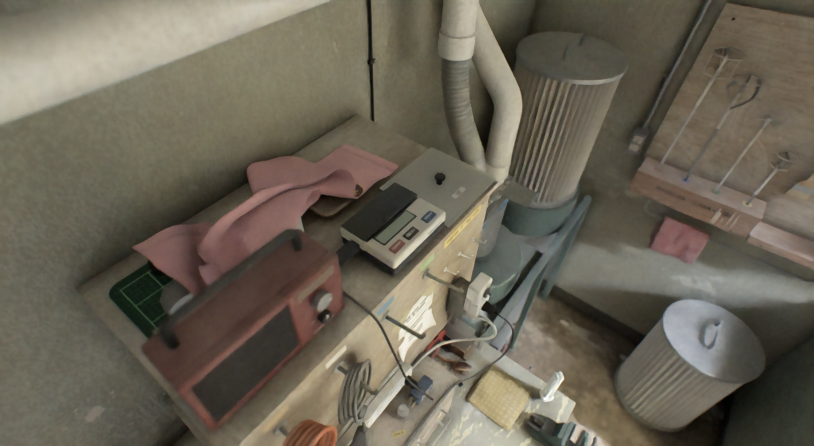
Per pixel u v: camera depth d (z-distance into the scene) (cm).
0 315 68.3
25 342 73.4
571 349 240.1
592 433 209.5
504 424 122.7
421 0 115.2
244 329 54.3
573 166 168.5
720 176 165.7
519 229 188.8
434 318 111.9
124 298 73.6
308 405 73.4
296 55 90.5
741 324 187.5
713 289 195.5
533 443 120.1
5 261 65.3
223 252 76.9
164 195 81.0
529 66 146.0
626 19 157.9
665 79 158.5
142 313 71.7
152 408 105.3
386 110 126.0
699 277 196.5
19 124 58.9
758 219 155.4
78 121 64.1
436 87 142.7
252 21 55.9
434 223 81.2
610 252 219.7
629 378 212.5
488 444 119.7
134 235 79.9
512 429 122.6
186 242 75.5
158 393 104.6
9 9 53.2
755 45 138.4
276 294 58.3
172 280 76.4
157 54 48.4
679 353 177.4
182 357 51.5
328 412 82.5
